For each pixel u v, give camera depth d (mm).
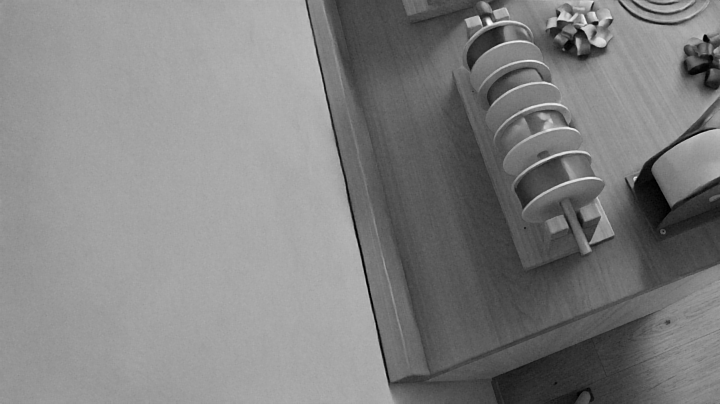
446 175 487
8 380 95
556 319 425
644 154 497
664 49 558
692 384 1219
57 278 113
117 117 153
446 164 493
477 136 494
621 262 447
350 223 386
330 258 310
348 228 375
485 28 429
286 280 235
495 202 474
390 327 355
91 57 151
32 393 99
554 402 1202
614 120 516
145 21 188
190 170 184
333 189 371
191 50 218
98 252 128
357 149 422
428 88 535
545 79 449
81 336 114
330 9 530
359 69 547
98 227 131
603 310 465
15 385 96
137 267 140
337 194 377
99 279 125
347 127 432
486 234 460
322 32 480
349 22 578
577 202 411
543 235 447
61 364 107
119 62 164
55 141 126
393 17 581
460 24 576
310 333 242
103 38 160
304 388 216
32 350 102
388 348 349
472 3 582
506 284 439
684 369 1234
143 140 162
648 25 574
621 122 514
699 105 524
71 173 128
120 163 148
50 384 103
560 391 1213
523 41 426
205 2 251
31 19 132
